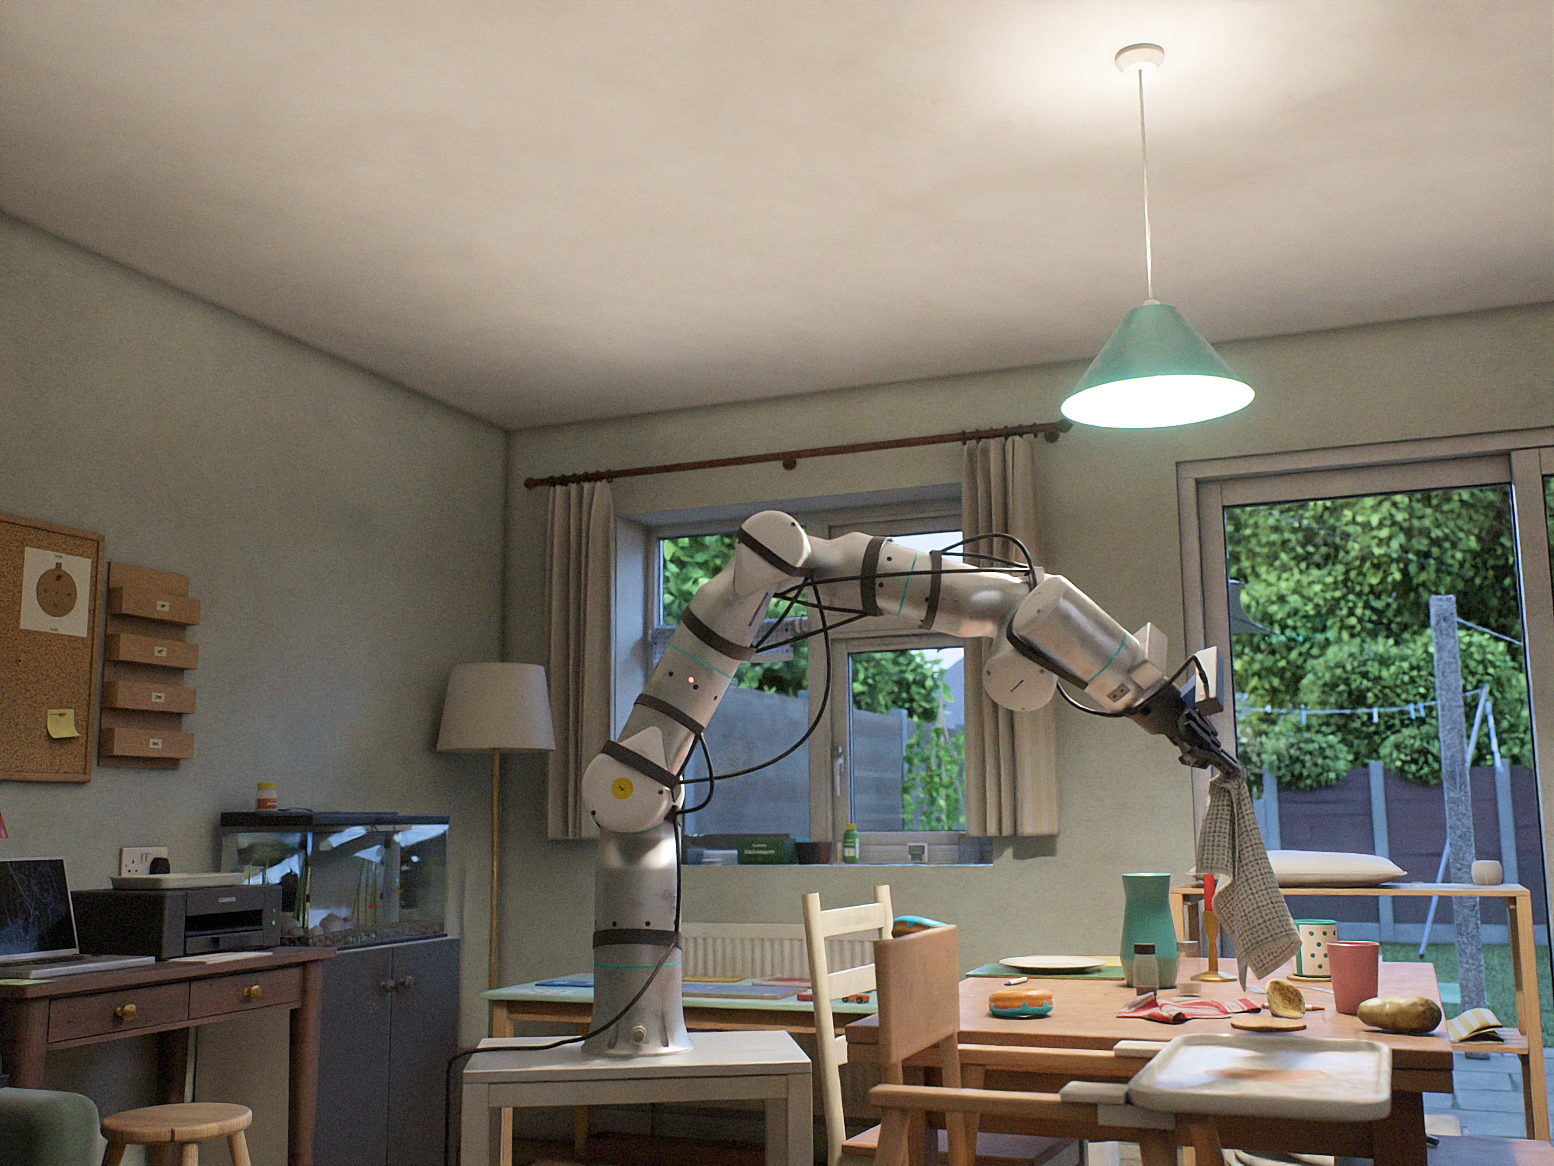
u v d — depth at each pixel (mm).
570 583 5092
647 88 2920
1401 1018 1999
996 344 4516
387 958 4024
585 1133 4726
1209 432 4503
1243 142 3182
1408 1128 1909
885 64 2837
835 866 4759
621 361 4642
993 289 4048
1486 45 2791
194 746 3926
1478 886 3755
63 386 3609
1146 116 3059
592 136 3121
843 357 4627
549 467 5360
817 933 2883
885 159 3245
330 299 4068
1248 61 2841
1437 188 3426
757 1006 4033
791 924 4713
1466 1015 3741
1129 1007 2246
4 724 3379
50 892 3280
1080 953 4439
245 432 4181
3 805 3377
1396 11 2670
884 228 3623
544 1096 1971
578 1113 4744
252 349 4230
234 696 4074
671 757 2092
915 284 4003
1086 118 3065
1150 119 3072
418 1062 4119
